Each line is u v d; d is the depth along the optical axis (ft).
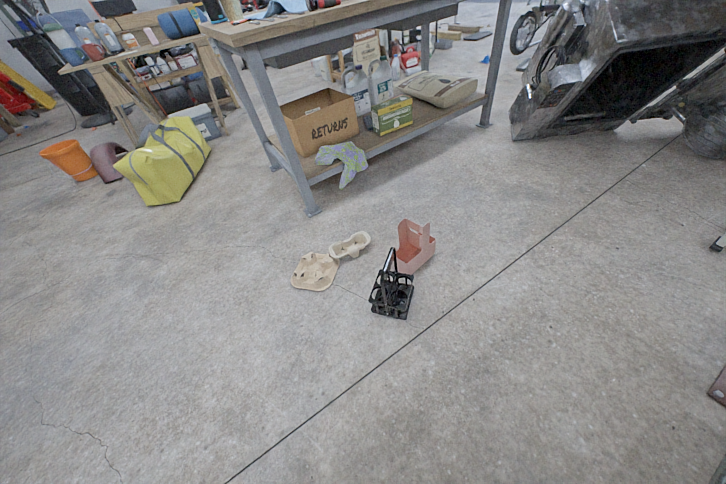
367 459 2.468
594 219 4.064
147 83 8.402
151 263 4.729
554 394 2.618
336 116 4.991
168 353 3.480
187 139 6.572
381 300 3.569
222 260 4.539
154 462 2.675
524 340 3.000
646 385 2.569
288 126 4.874
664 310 3.020
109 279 4.591
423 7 4.078
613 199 4.296
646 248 3.599
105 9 14.728
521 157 5.434
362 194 5.295
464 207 4.638
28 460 2.840
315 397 2.886
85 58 6.373
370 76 5.889
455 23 14.737
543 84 4.516
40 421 3.102
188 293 4.137
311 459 2.523
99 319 4.020
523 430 2.461
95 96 12.023
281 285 4.000
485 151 5.766
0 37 14.336
